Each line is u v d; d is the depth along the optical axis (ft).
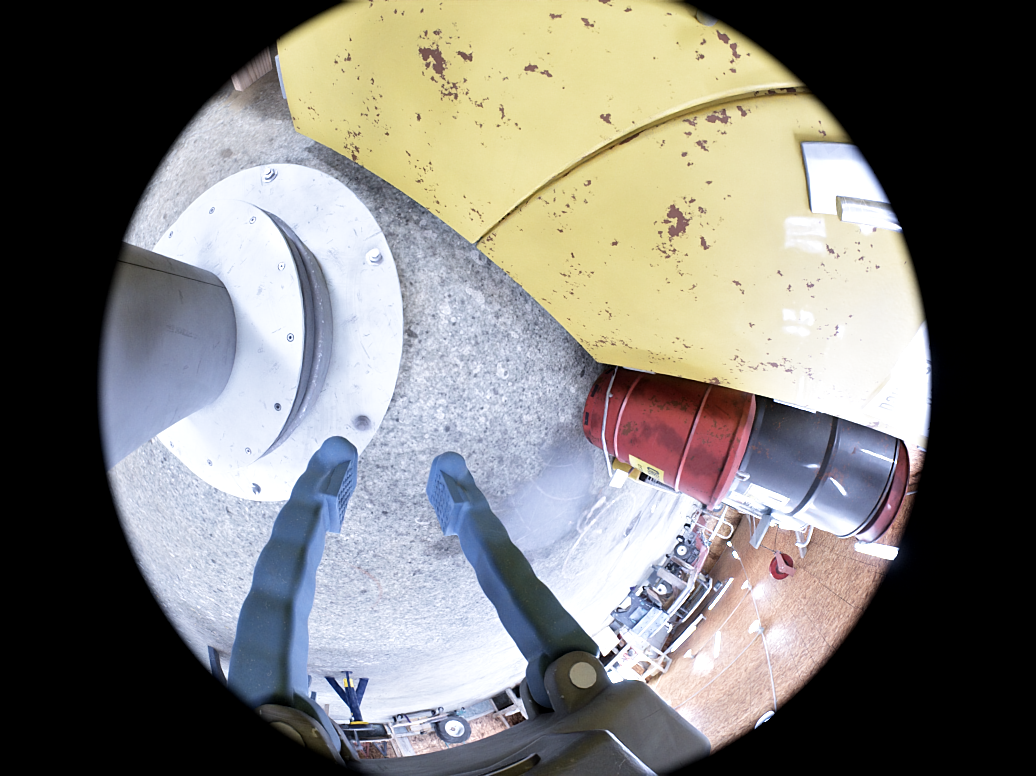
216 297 0.266
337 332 0.806
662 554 11.728
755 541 1.999
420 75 0.214
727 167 0.203
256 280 0.385
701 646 6.475
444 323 1.209
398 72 0.192
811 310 0.276
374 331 0.896
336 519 0.222
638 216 0.482
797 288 0.279
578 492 2.335
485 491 1.621
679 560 13.027
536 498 1.961
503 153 0.466
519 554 0.255
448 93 0.280
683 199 0.350
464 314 1.258
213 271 0.265
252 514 0.697
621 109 0.221
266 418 0.486
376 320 0.890
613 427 1.730
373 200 0.823
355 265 0.778
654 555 8.769
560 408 1.852
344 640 1.074
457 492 0.334
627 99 0.192
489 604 2.066
